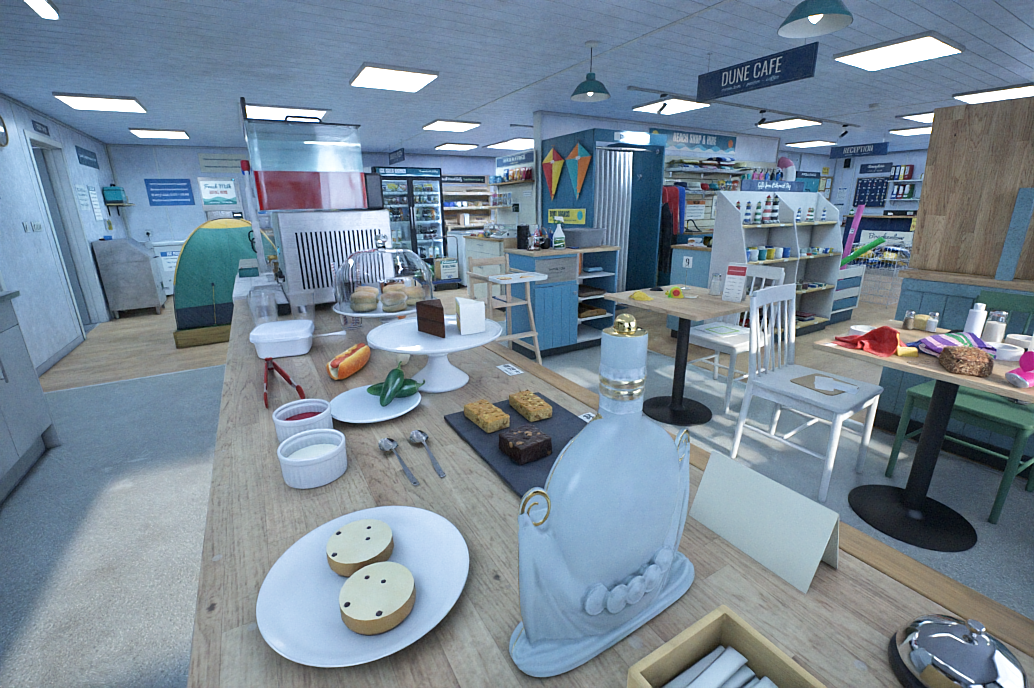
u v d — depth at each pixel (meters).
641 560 0.389
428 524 0.512
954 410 1.875
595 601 0.361
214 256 4.628
